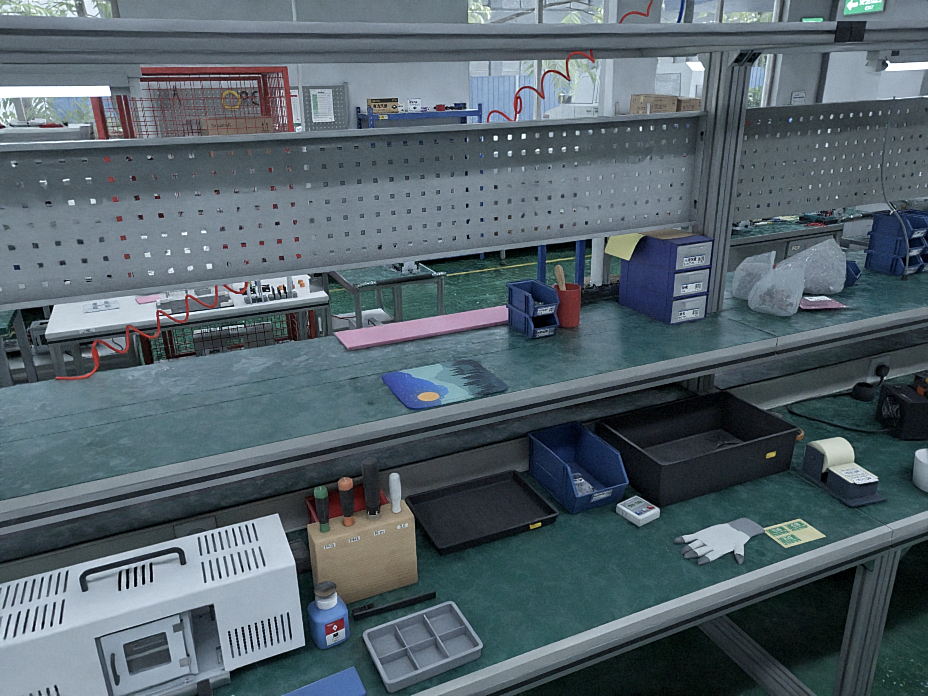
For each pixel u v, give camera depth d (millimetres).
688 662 2305
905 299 2092
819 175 2069
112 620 1120
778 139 1965
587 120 1731
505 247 1750
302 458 1387
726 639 2166
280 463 1372
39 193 1347
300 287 3697
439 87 7284
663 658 2322
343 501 1375
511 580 1483
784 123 1956
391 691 1216
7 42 955
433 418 1484
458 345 1827
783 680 2023
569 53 1971
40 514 1222
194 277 1505
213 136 1407
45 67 1503
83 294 1431
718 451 1723
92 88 1556
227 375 1676
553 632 1342
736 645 2156
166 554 1207
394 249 1666
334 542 1368
